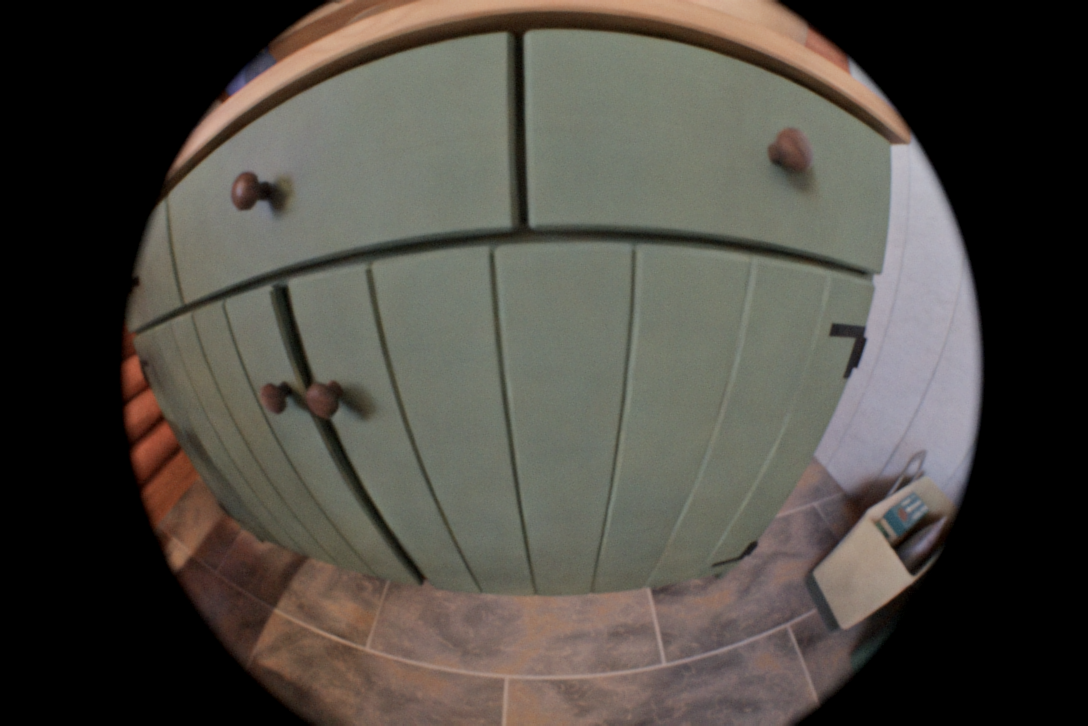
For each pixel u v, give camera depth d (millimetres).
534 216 183
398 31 100
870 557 274
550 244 196
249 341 216
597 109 148
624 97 143
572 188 175
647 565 397
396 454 279
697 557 399
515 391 244
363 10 204
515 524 331
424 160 161
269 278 208
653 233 207
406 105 140
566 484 296
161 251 147
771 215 175
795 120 134
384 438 269
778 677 263
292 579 453
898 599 258
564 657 398
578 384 242
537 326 219
